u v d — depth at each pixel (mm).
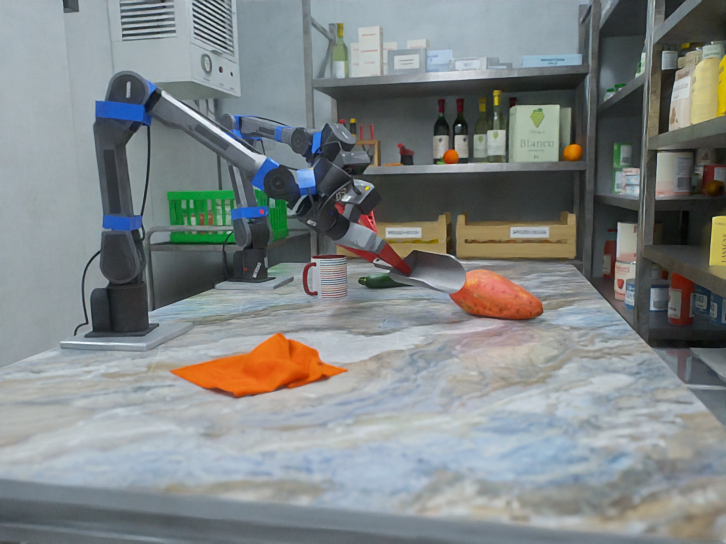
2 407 719
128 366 876
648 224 1733
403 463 555
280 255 3195
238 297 1410
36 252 1798
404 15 2884
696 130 1284
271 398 732
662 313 2046
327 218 1061
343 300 1348
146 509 515
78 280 1980
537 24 2774
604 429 622
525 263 2508
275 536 506
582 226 2871
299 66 3022
